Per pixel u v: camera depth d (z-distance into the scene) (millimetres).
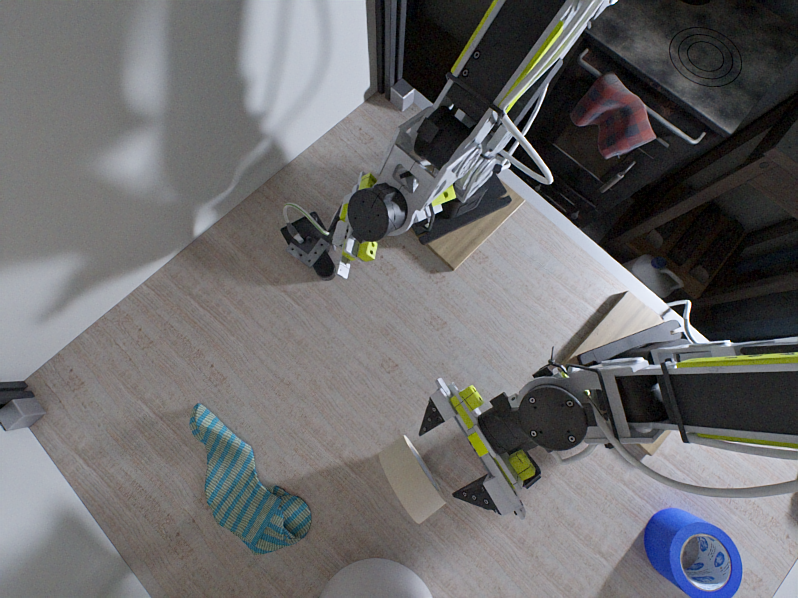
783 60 814
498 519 518
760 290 1113
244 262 601
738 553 468
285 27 437
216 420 531
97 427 540
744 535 516
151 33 337
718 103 785
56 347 553
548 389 302
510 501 380
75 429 539
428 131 341
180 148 455
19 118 311
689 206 1078
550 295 594
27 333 491
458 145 341
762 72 806
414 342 574
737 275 1474
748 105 785
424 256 607
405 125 338
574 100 979
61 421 542
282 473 529
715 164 1304
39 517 455
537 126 1153
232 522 500
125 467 528
